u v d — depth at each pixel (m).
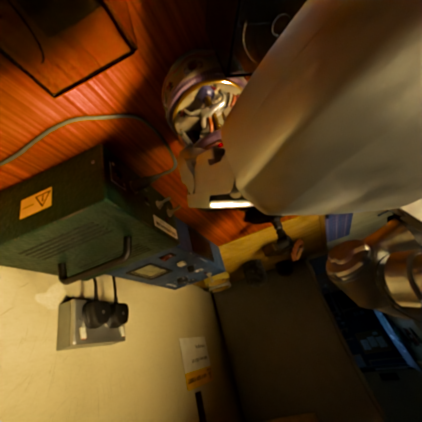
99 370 0.583
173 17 0.263
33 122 0.323
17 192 0.385
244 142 0.080
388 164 0.073
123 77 0.300
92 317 0.536
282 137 0.067
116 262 0.399
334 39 0.056
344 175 0.074
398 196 0.096
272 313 1.184
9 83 0.285
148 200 0.427
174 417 0.746
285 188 0.079
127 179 0.392
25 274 0.518
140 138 0.379
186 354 0.914
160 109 0.346
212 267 0.703
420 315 0.283
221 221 0.673
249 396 1.110
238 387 1.136
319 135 0.063
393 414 6.192
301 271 1.199
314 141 0.064
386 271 0.293
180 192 0.517
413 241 0.316
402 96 0.054
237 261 1.004
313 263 5.417
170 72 0.277
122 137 0.370
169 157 0.426
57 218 0.337
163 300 0.918
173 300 0.980
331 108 0.058
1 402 0.436
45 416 0.475
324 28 0.058
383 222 4.107
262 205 0.090
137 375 0.676
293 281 1.197
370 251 0.327
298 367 1.080
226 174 0.098
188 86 0.259
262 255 1.012
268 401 1.080
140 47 0.278
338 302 10.094
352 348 9.945
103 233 0.387
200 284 1.168
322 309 1.117
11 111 0.308
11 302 0.480
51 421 0.480
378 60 0.051
